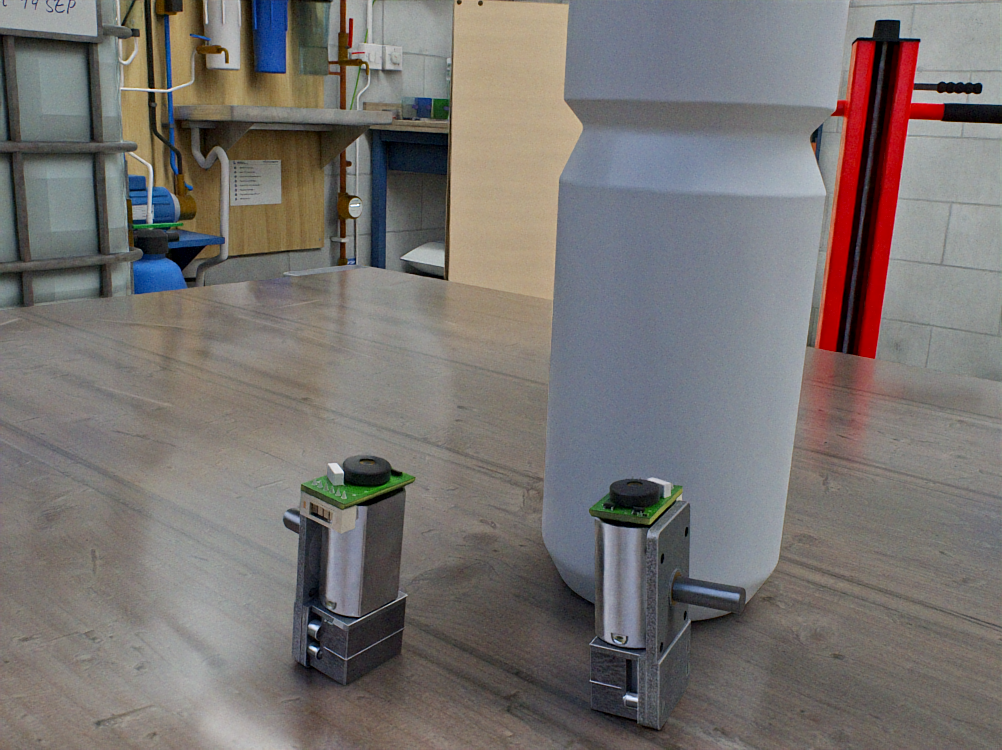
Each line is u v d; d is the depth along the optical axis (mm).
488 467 406
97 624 272
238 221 3334
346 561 241
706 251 251
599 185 260
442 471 399
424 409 482
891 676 262
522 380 543
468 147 2104
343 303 738
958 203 3547
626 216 255
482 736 230
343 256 3668
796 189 255
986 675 265
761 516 278
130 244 1882
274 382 518
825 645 277
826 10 245
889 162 1077
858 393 545
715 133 249
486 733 231
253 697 241
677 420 263
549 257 2118
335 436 437
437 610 287
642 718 234
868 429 480
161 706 236
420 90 3890
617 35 248
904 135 1068
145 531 332
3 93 1530
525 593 300
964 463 436
